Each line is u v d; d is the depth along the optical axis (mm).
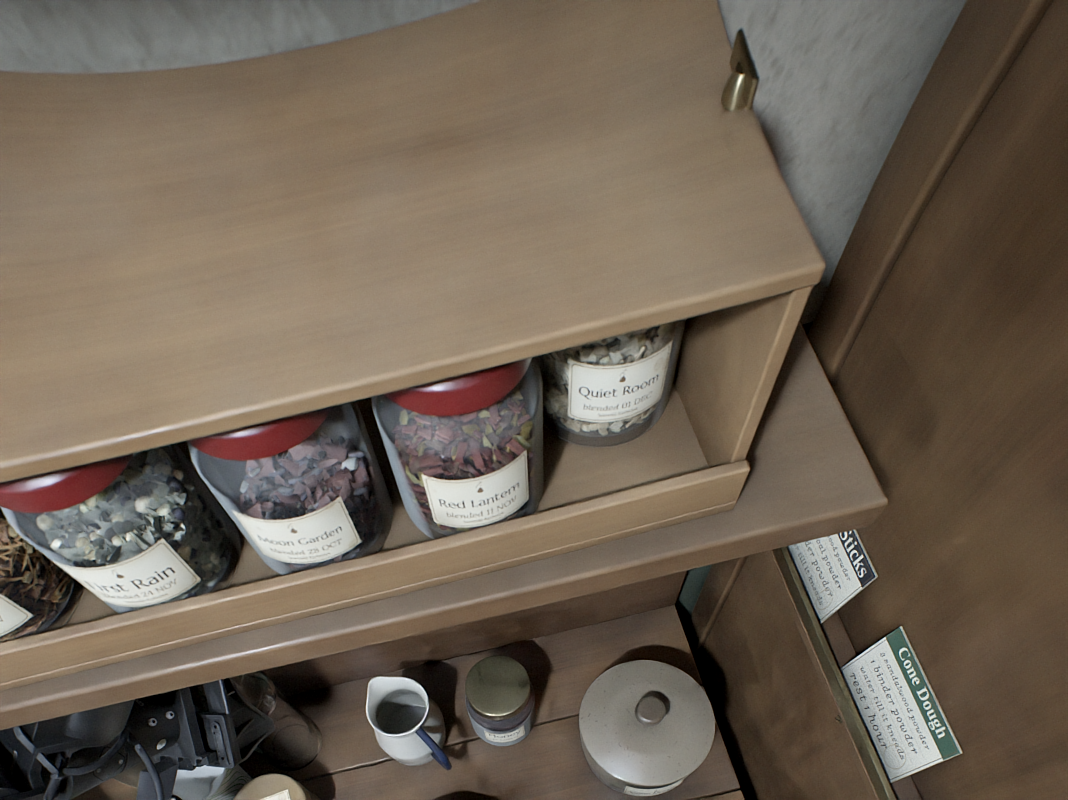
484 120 300
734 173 280
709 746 732
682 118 291
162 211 293
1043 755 416
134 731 563
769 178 278
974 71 384
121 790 859
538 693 866
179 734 608
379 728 754
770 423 412
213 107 311
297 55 317
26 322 277
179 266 283
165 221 292
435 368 260
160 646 381
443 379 283
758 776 882
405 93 308
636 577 401
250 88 313
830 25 384
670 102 295
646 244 271
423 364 259
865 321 483
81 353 271
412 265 276
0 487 281
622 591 825
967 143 393
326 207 289
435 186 289
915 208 420
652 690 749
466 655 890
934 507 456
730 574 801
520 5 318
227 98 312
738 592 806
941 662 485
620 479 396
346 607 388
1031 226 364
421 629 400
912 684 515
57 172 301
